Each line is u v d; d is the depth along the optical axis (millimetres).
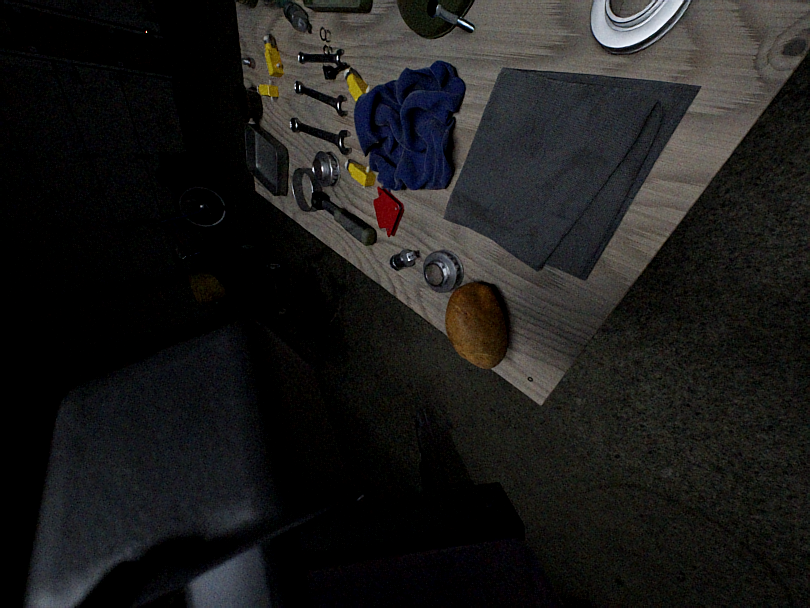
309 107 568
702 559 983
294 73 568
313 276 2361
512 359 416
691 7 215
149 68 3221
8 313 3439
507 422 1399
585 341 339
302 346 3012
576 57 269
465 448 1676
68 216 3333
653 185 258
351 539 90
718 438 856
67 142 3052
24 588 2520
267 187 745
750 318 738
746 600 930
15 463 3195
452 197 369
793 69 194
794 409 732
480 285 385
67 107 2937
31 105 2787
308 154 618
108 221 3590
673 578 1070
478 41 322
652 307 871
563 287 338
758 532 856
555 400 1186
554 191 307
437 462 136
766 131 637
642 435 997
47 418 3606
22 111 2770
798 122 606
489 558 81
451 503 101
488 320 363
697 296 795
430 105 353
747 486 842
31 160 2953
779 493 799
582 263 310
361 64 446
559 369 372
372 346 2051
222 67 2371
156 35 3065
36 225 3201
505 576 76
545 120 285
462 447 1692
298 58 535
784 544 824
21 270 3297
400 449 2217
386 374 2033
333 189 594
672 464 960
